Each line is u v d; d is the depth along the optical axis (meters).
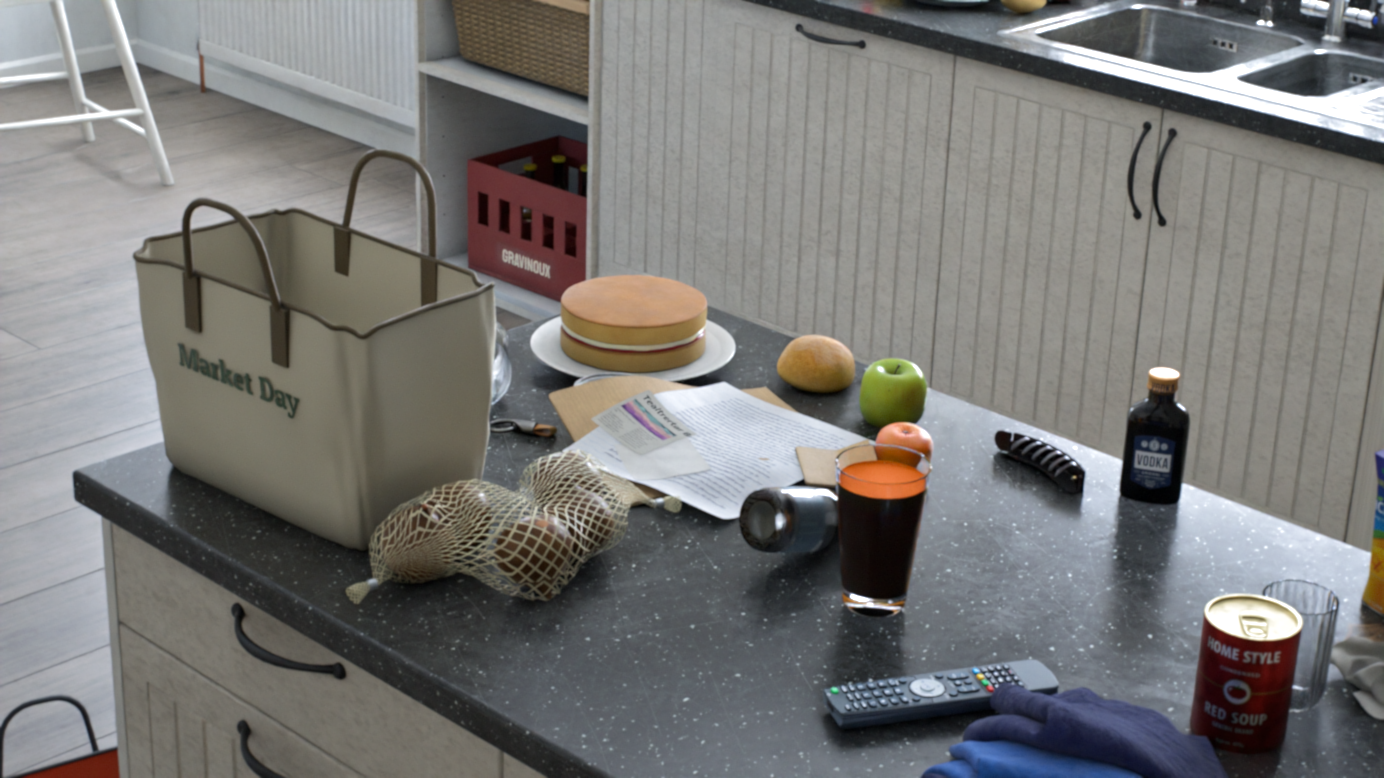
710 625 2.162
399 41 6.233
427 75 5.410
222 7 6.765
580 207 5.238
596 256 5.148
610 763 1.937
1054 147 4.179
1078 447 2.563
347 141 6.598
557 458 2.316
